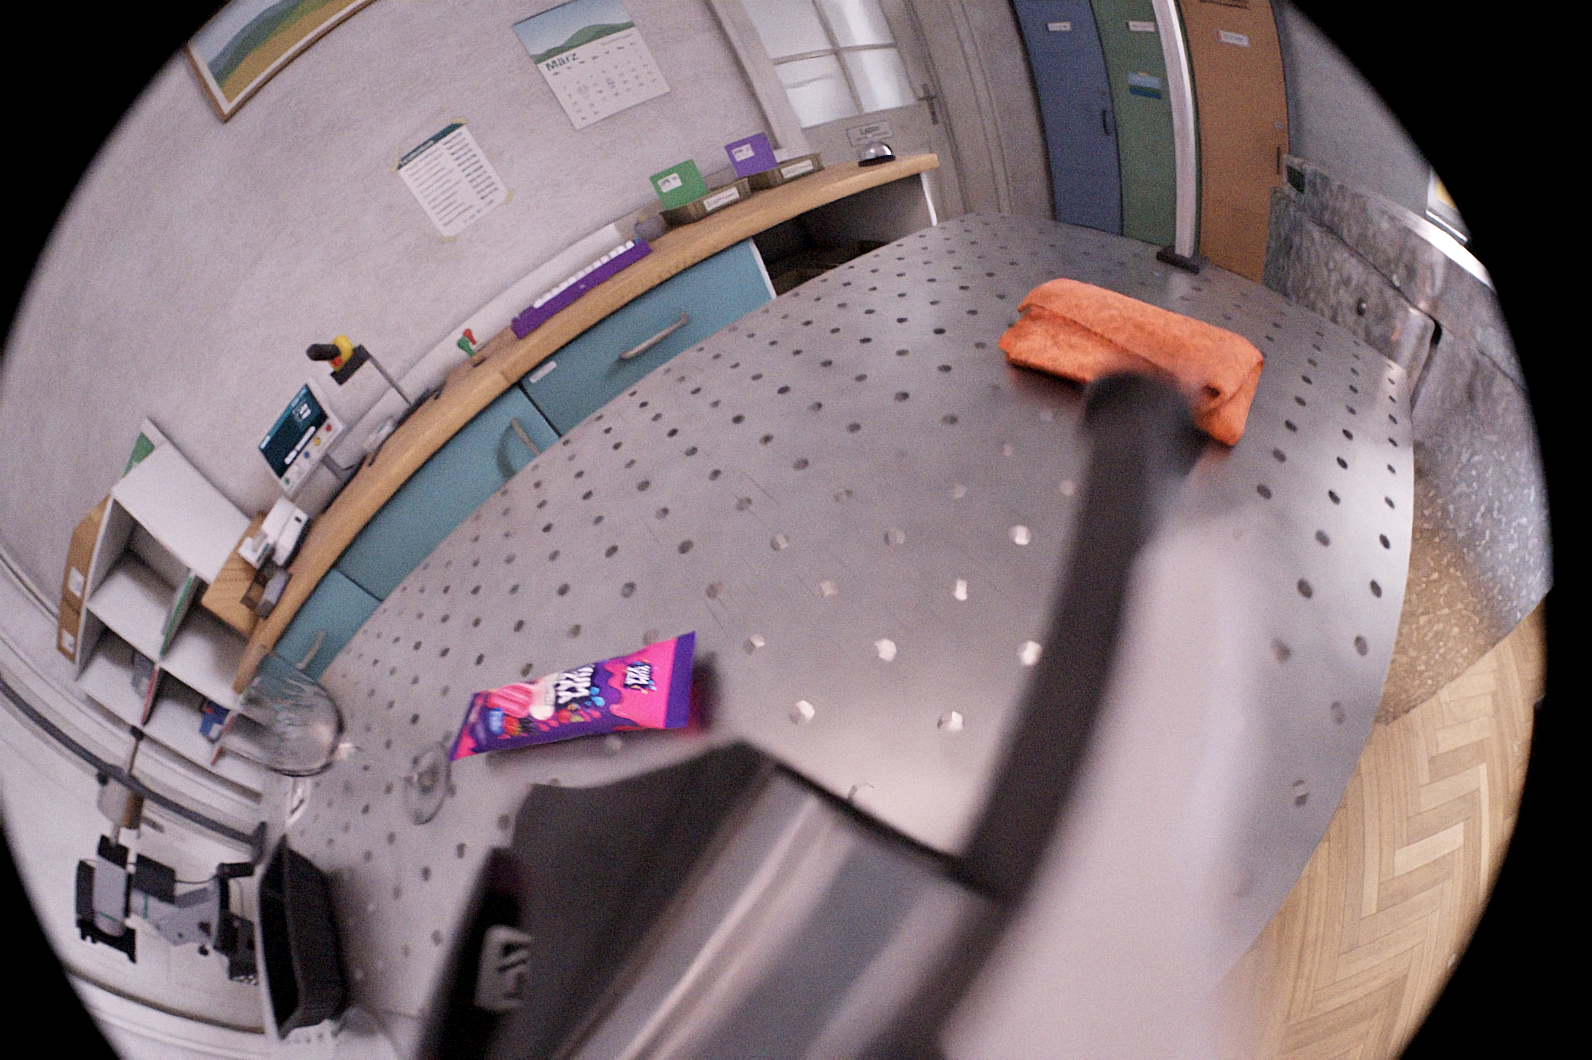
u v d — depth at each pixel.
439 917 0.209
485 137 0.657
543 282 0.961
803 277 1.003
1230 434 0.179
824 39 0.870
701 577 0.289
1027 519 0.223
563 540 0.380
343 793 0.320
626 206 0.973
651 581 0.305
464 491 0.713
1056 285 0.293
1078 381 0.259
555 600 0.336
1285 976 0.257
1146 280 0.306
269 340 0.646
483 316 0.936
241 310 0.537
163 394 0.461
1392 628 0.083
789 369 0.402
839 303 0.459
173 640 0.649
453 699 0.322
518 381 0.668
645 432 0.434
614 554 0.352
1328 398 0.154
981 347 0.332
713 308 0.733
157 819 0.616
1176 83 0.129
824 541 0.268
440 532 0.730
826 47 0.898
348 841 0.280
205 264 0.375
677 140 0.889
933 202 1.520
